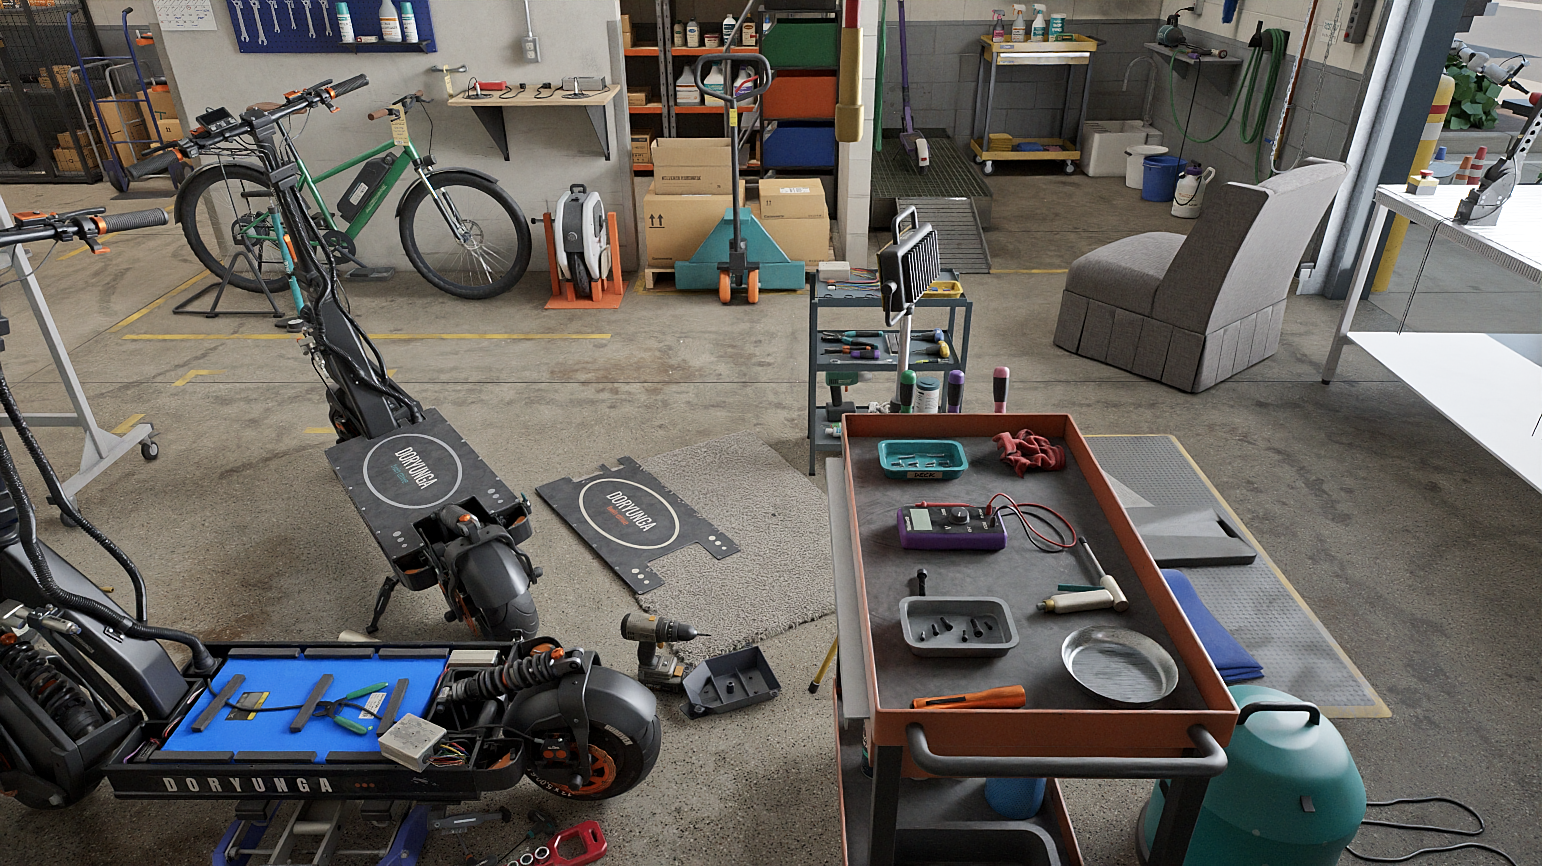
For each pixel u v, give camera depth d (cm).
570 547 295.1
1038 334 441.5
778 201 476.9
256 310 476.4
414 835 191.8
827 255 490.6
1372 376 398.7
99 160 705.6
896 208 564.6
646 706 197.2
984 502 164.2
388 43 455.2
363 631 261.1
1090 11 694.8
